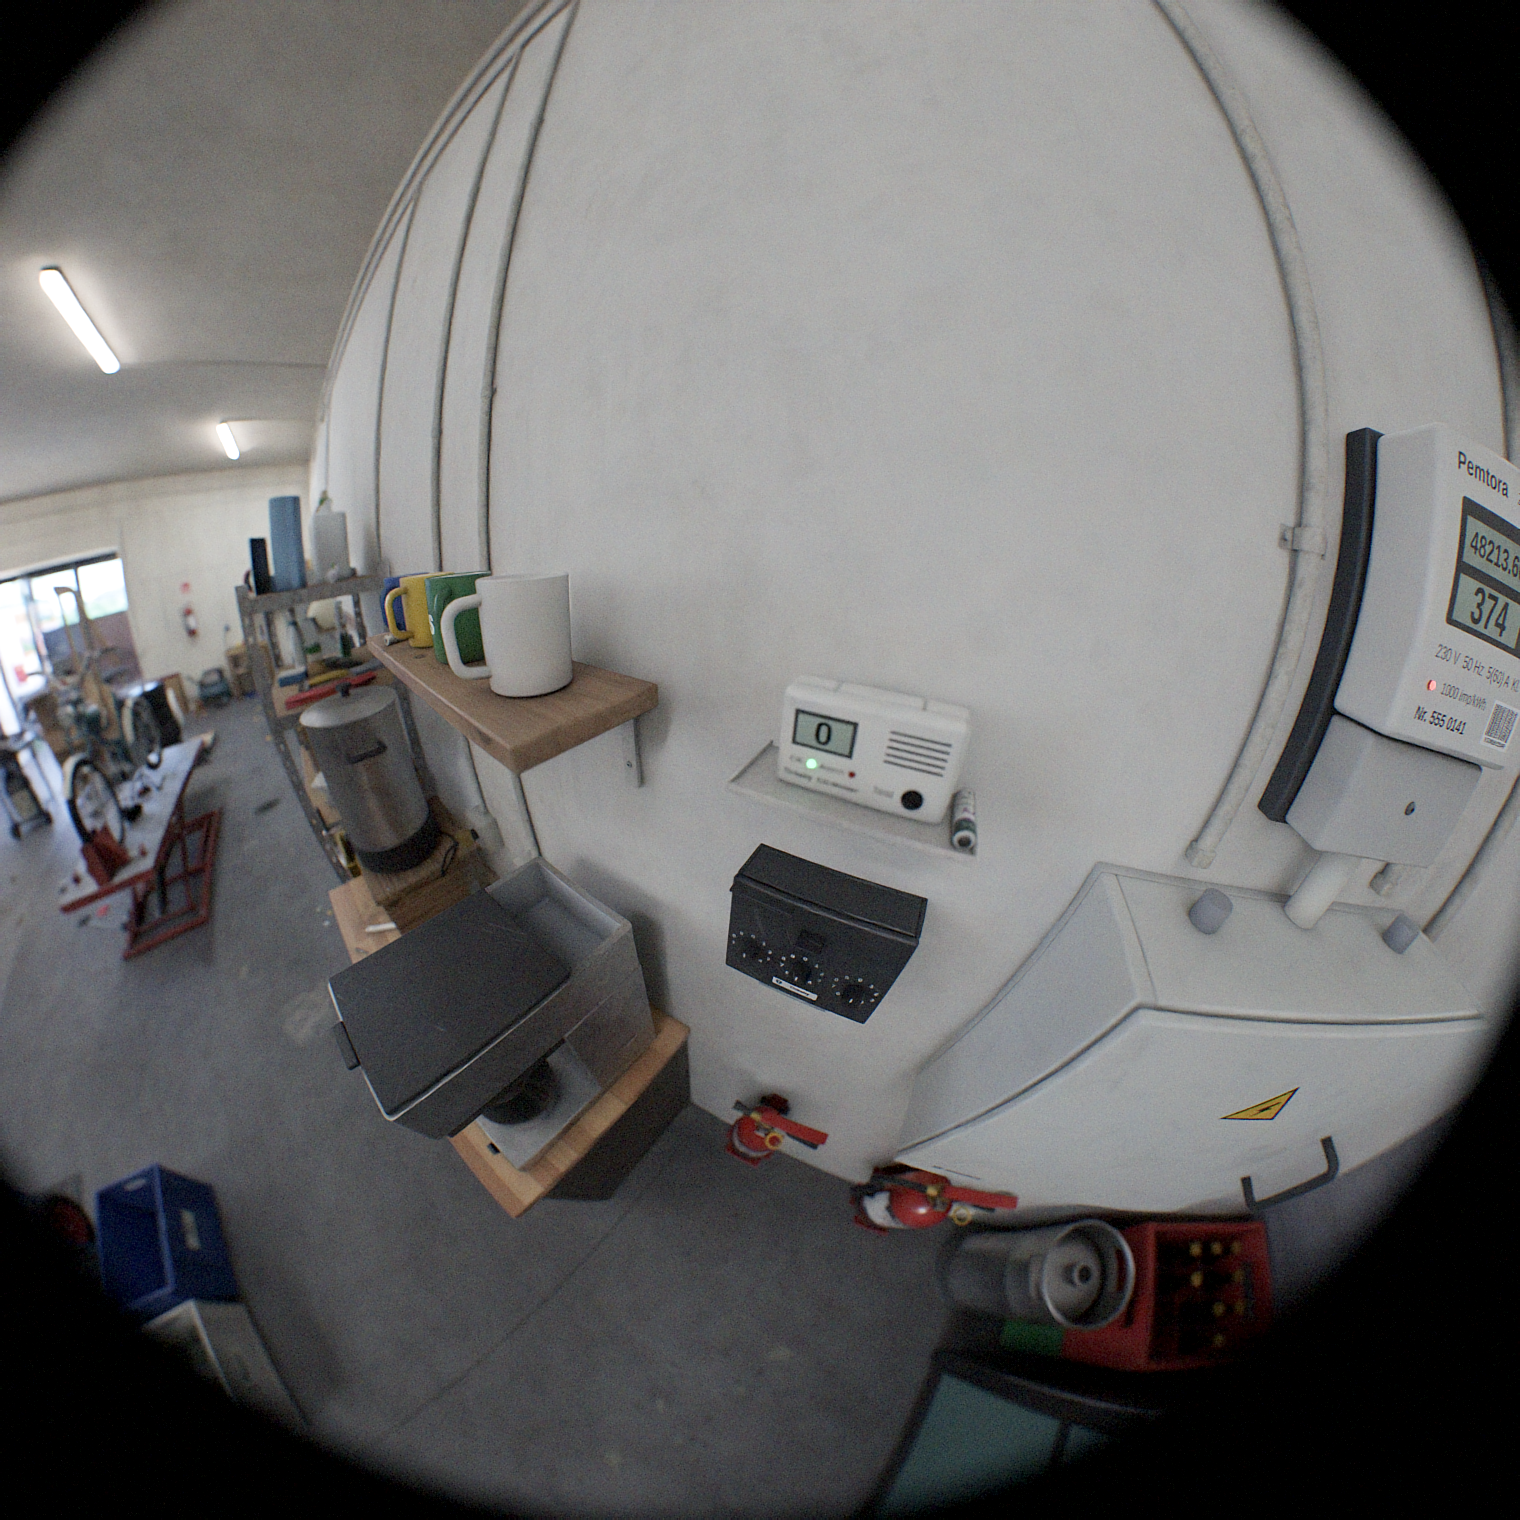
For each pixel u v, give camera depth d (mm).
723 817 372
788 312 213
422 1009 246
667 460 306
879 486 224
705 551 309
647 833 450
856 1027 349
